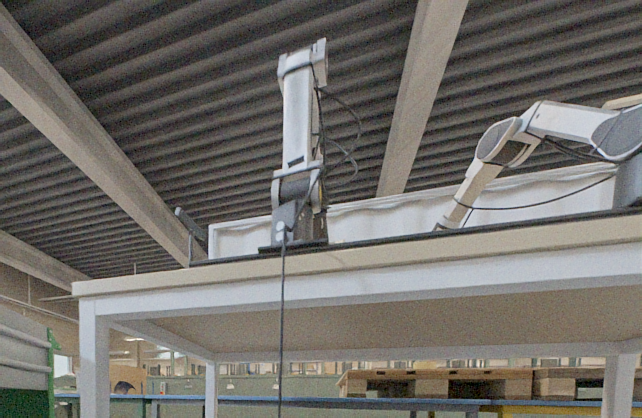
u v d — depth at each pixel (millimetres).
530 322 767
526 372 1276
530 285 438
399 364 3492
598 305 633
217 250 1383
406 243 459
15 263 7749
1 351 830
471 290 461
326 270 497
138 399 1884
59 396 2044
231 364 4273
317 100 554
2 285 9241
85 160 4367
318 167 527
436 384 1380
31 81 3573
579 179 1015
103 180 4757
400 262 464
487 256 439
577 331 844
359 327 853
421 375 1397
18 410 1083
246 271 533
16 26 3290
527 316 718
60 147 4151
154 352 12247
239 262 548
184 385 4128
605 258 402
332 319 779
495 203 1083
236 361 1316
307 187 530
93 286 628
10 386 870
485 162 658
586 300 606
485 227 440
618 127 429
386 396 2402
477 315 719
